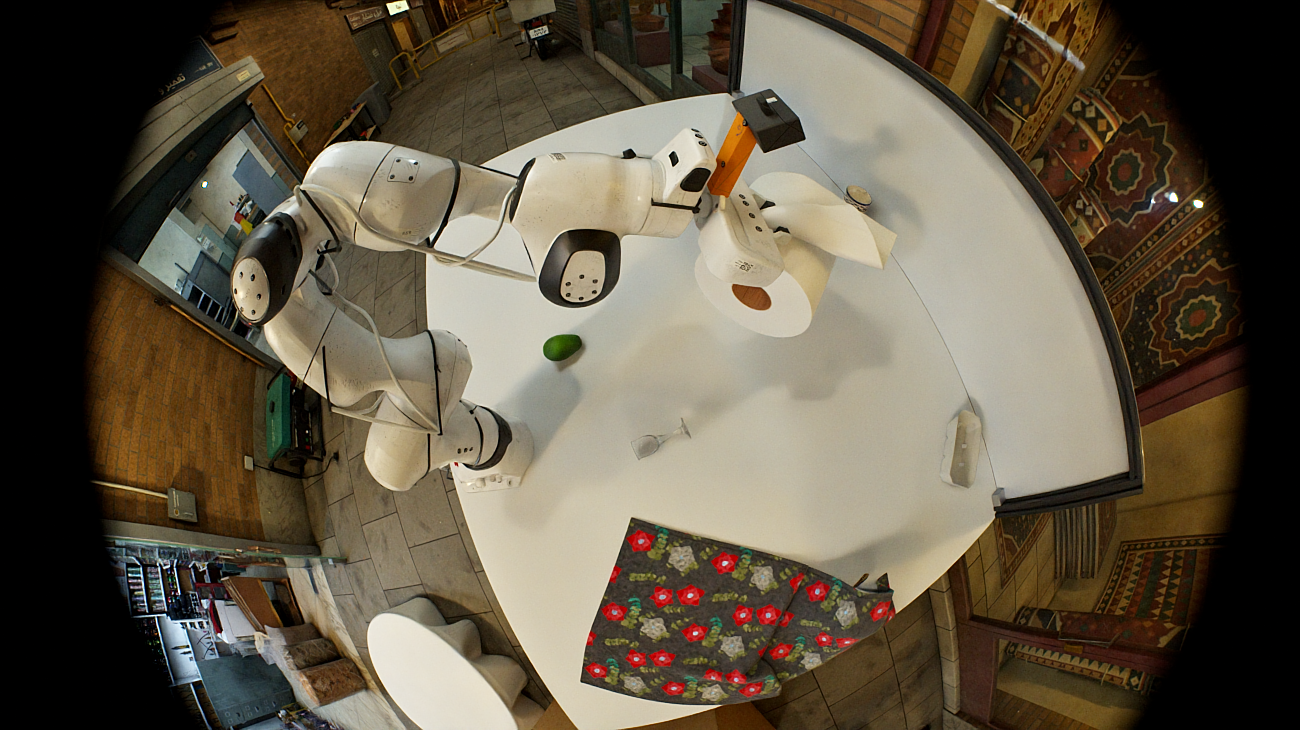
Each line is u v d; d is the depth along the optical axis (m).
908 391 0.759
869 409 0.752
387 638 0.934
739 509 0.703
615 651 0.607
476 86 2.776
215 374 0.604
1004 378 0.584
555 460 0.744
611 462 0.740
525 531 0.698
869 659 1.105
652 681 0.580
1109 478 0.192
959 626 0.925
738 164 0.319
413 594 1.257
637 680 0.581
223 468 0.554
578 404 0.778
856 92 0.626
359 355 0.316
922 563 0.626
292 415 1.237
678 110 1.105
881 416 0.745
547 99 2.385
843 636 0.517
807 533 0.679
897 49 0.409
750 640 0.596
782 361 0.792
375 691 0.930
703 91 1.530
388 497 1.418
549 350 0.757
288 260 0.156
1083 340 0.282
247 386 0.980
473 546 1.358
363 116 2.499
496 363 0.814
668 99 1.923
